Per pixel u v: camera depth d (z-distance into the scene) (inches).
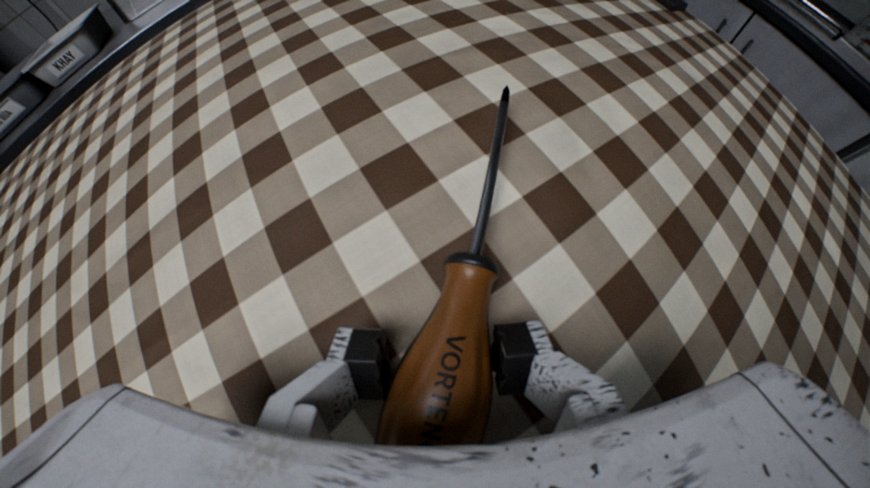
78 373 3.74
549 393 2.83
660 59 7.22
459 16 7.47
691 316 4.31
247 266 4.79
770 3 13.22
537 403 3.04
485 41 6.92
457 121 5.82
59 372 3.67
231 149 5.78
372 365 3.02
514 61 6.60
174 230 5.08
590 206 5.13
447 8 7.68
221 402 3.90
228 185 5.42
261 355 4.25
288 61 6.88
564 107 6.02
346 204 5.18
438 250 4.87
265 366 4.18
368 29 7.26
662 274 4.63
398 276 4.73
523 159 5.48
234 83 6.73
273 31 7.70
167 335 4.27
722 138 6.01
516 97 6.09
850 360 3.38
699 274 4.60
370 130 5.77
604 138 5.72
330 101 6.13
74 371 3.74
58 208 5.57
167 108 6.69
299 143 5.72
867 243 4.66
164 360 4.08
